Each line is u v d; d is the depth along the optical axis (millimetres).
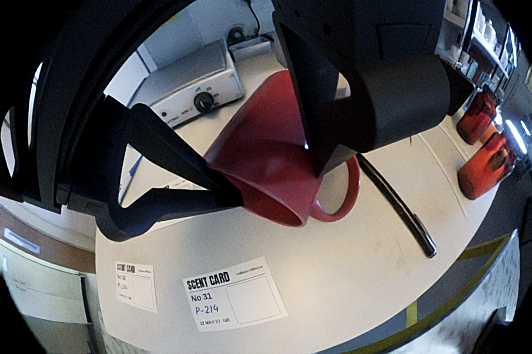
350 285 102
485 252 147
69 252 426
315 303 100
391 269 99
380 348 108
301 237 129
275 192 73
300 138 84
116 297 112
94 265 600
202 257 132
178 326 98
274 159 76
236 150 77
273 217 136
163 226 152
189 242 141
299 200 80
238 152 77
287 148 80
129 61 357
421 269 89
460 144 131
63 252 374
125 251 143
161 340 88
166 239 145
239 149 77
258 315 101
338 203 137
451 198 108
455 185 112
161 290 118
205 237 141
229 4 334
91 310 692
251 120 86
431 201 115
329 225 129
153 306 108
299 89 52
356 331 80
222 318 102
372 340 397
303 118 66
